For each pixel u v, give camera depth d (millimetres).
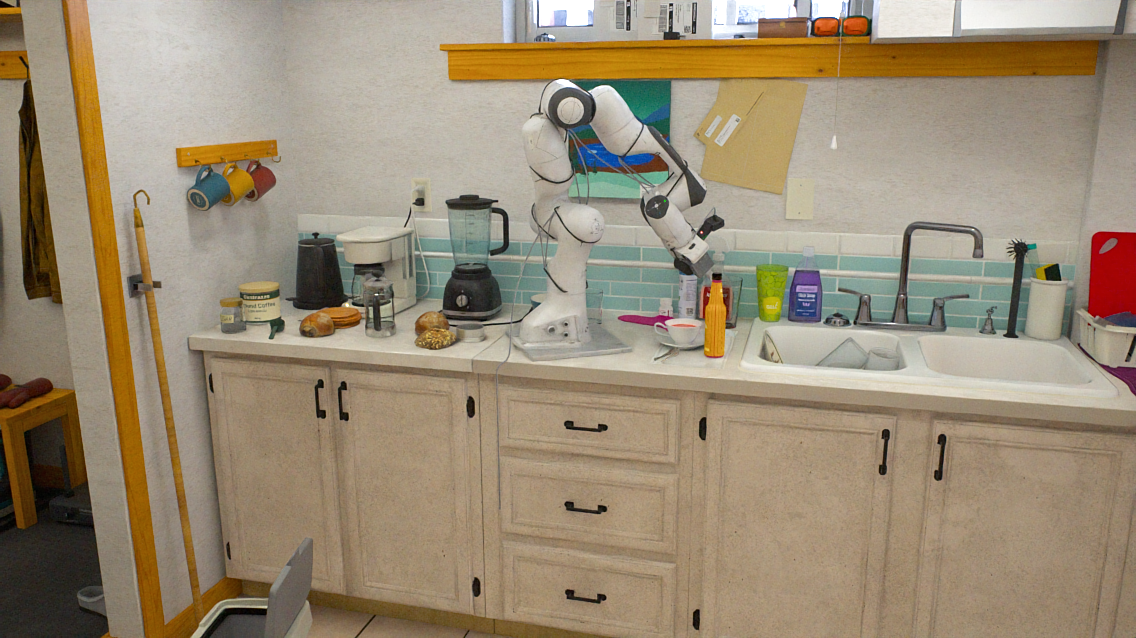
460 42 2886
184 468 2685
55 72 2196
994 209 2585
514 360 2407
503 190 2964
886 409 2207
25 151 3366
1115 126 2413
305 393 2630
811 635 2385
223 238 2796
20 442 3377
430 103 2961
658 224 2391
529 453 2495
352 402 2587
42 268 3393
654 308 2911
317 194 3149
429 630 2770
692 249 2442
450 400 2501
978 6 2179
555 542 2539
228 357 2687
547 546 2544
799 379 2240
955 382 2170
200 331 2717
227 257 2821
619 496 2439
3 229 3551
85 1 2201
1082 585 2169
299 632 2144
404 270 3028
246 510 2788
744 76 2662
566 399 2405
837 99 2628
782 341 2677
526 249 2980
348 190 3113
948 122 2564
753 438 2301
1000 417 2140
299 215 3176
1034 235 2573
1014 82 2496
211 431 2797
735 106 2696
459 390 2485
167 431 2526
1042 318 2502
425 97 2961
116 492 2458
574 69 2790
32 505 3447
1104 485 2102
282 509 2750
